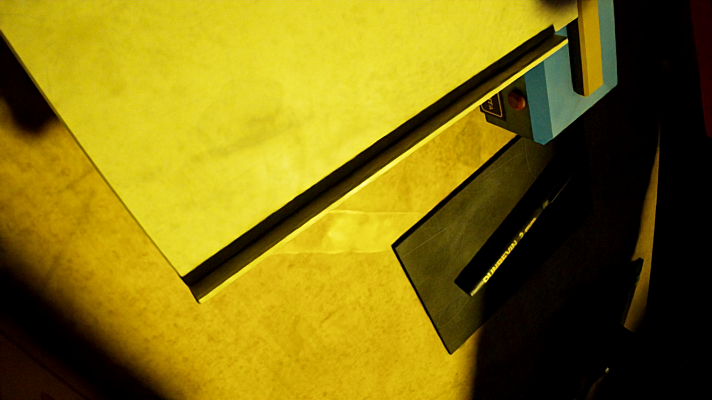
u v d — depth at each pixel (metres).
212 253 0.179
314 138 0.188
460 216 0.366
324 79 0.181
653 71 0.474
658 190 2.838
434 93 0.215
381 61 0.193
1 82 0.172
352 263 0.323
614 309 0.628
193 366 0.277
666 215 0.851
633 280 0.620
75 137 0.137
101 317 0.233
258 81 0.166
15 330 0.197
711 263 0.996
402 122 0.210
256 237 0.188
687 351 0.909
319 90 0.181
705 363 0.471
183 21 0.144
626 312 0.663
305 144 0.186
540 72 0.270
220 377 0.292
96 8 0.127
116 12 0.131
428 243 0.356
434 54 0.207
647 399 1.116
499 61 0.232
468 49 0.217
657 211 0.864
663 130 2.587
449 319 0.408
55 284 0.213
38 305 0.211
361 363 0.367
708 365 0.468
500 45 0.228
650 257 0.657
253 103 0.168
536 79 0.273
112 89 0.138
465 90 0.225
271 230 0.191
